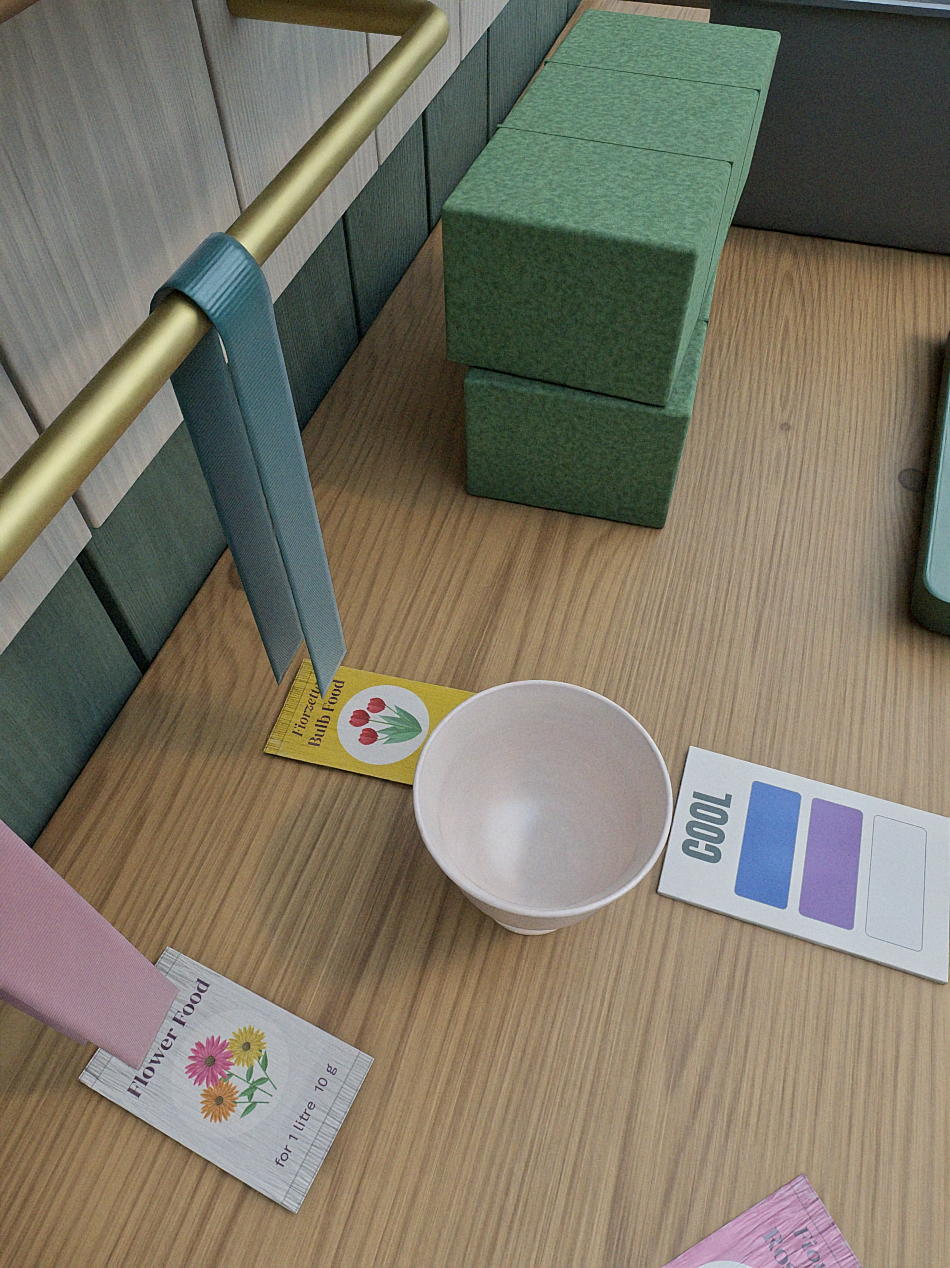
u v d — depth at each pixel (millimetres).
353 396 536
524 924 288
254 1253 282
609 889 270
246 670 417
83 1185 294
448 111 636
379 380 545
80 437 180
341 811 373
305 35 389
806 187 605
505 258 374
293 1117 302
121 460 337
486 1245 283
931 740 390
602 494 457
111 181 295
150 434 351
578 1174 294
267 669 417
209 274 210
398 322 581
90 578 383
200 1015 322
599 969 333
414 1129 303
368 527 471
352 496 485
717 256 460
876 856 355
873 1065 313
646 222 356
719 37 464
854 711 399
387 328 577
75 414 182
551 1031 321
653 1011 324
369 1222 287
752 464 496
